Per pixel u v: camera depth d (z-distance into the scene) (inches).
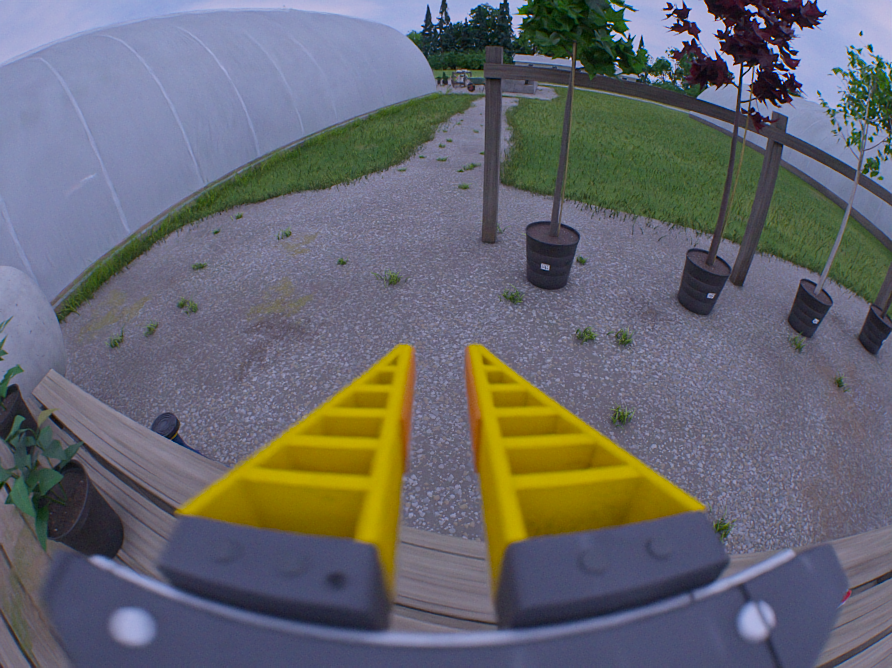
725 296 84.15
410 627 11.68
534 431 3.52
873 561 8.53
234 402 59.54
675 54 51.08
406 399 3.83
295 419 57.37
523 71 70.34
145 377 63.21
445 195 130.71
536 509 2.63
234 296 84.71
